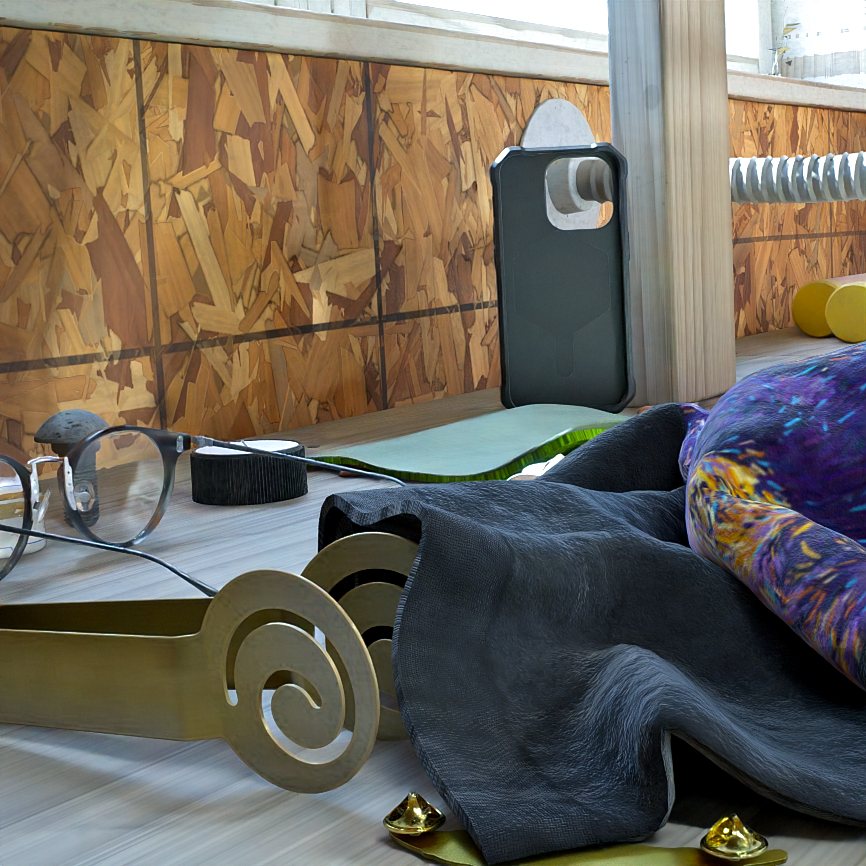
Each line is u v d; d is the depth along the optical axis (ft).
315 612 0.980
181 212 2.799
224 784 1.043
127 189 2.689
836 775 0.918
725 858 0.843
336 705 0.984
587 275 2.967
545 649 1.093
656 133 2.943
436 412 3.191
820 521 1.230
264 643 1.010
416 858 0.902
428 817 0.907
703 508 1.184
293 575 0.985
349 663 0.971
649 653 1.046
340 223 3.179
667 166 2.943
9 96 2.471
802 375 1.301
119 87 2.666
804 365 1.318
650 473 1.533
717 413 1.299
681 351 3.005
